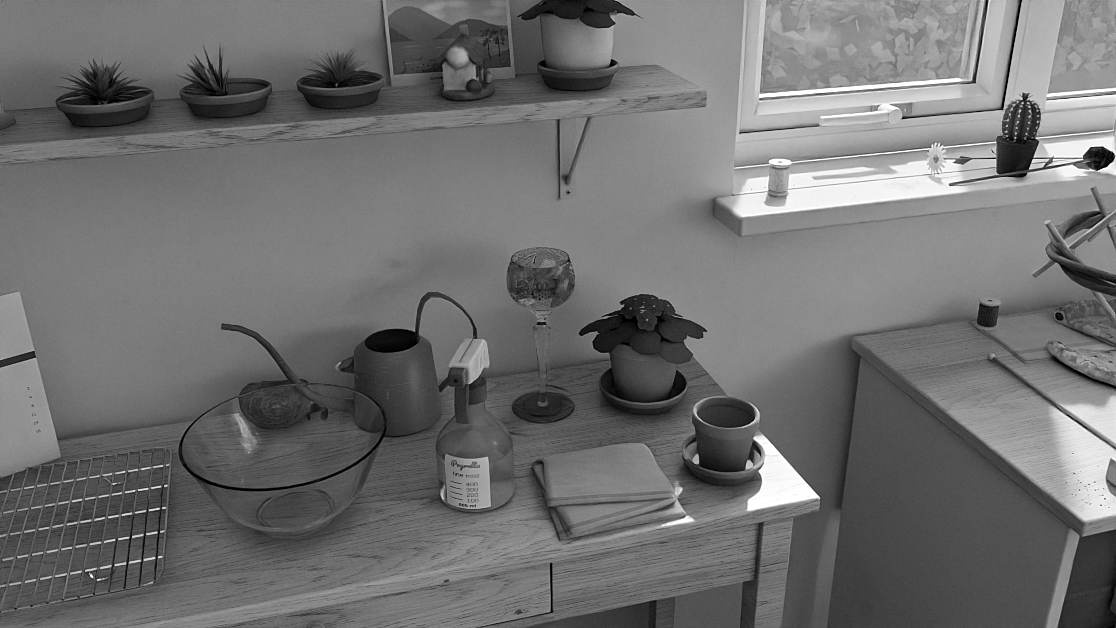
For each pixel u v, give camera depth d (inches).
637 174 52.88
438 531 42.13
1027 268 62.64
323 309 51.10
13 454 45.10
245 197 47.80
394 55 46.43
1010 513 48.84
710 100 52.34
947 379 55.04
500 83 47.03
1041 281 63.38
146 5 43.41
